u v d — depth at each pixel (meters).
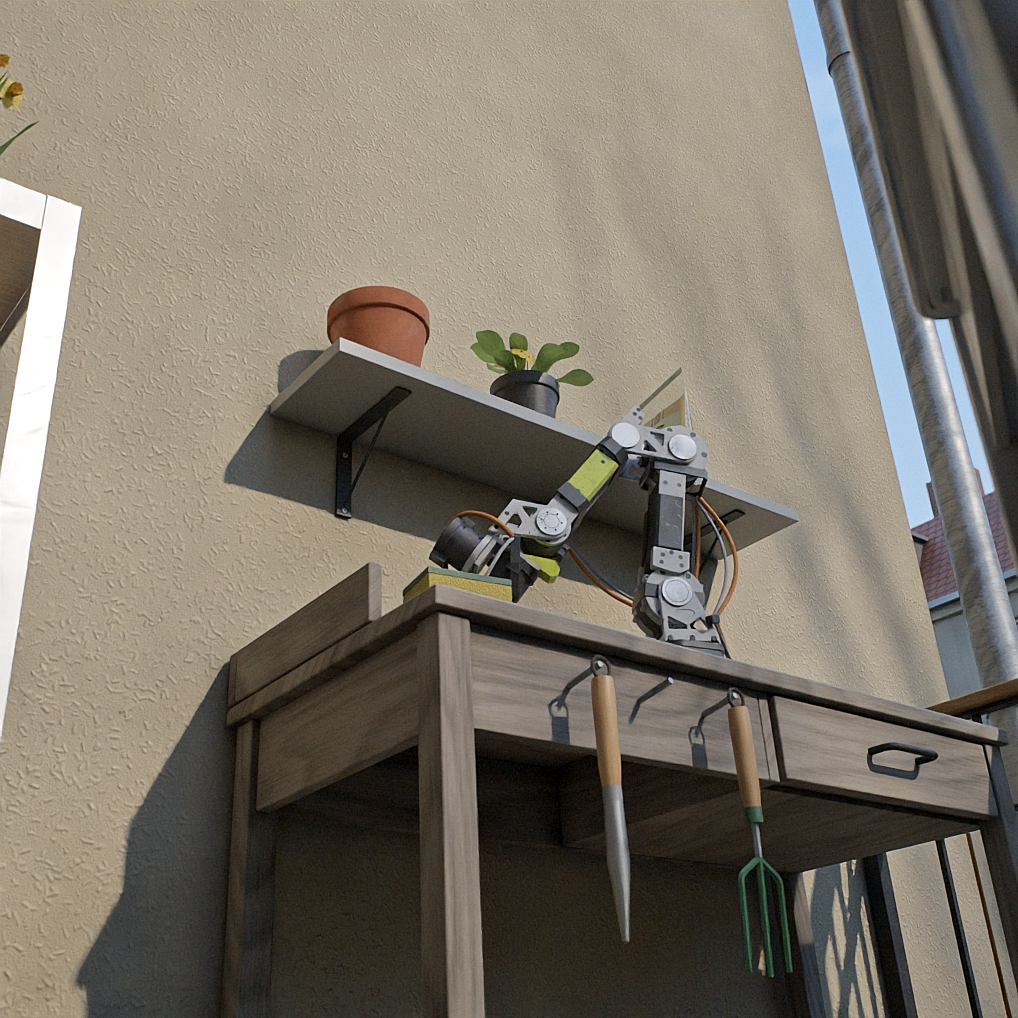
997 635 2.518
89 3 1.776
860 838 1.695
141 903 1.298
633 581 2.030
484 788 1.589
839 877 2.059
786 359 2.665
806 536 2.426
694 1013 1.730
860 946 2.021
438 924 1.022
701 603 1.588
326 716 1.289
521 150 2.336
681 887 1.814
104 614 1.404
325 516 1.669
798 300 2.813
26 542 1.059
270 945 1.312
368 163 2.031
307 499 1.661
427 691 1.127
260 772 1.378
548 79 2.505
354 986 1.415
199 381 1.626
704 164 2.789
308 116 1.983
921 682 2.479
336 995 1.396
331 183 1.953
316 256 1.863
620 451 1.665
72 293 1.554
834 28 3.383
